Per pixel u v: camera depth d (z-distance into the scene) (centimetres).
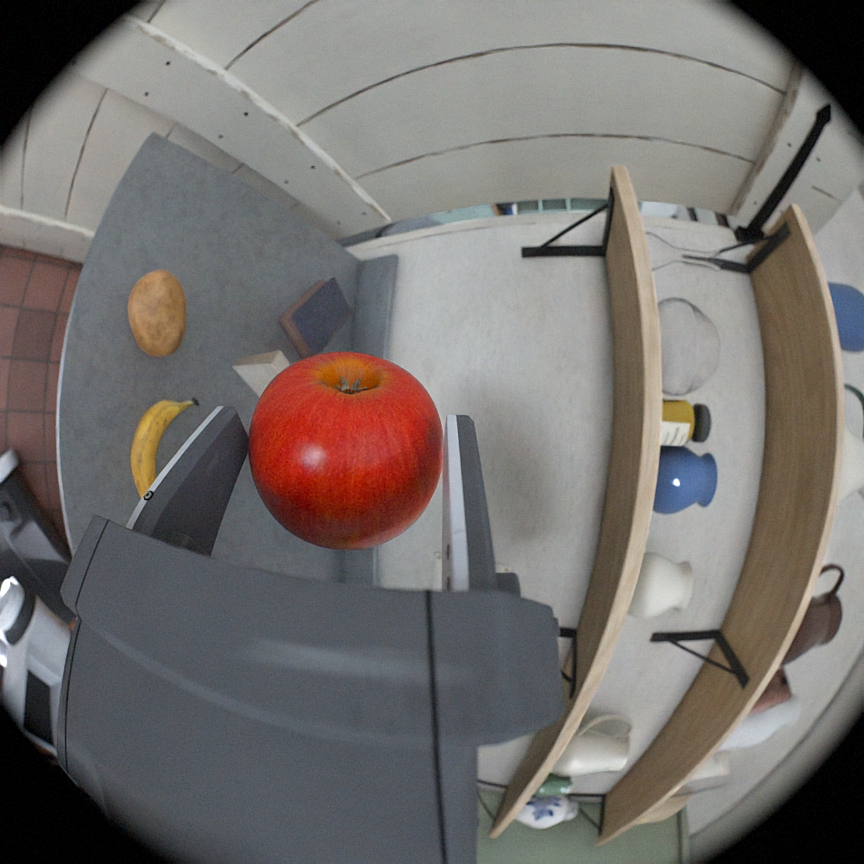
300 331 46.1
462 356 56.8
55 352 42.8
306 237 47.9
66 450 16.3
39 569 26.7
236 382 39.5
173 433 30.4
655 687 38.0
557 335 50.1
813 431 20.4
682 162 26.5
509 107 27.2
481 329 55.5
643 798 20.3
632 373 32.8
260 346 43.0
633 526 27.7
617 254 35.6
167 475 6.5
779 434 29.2
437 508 58.3
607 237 39.9
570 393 49.2
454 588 5.2
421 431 9.8
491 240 54.7
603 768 27.4
